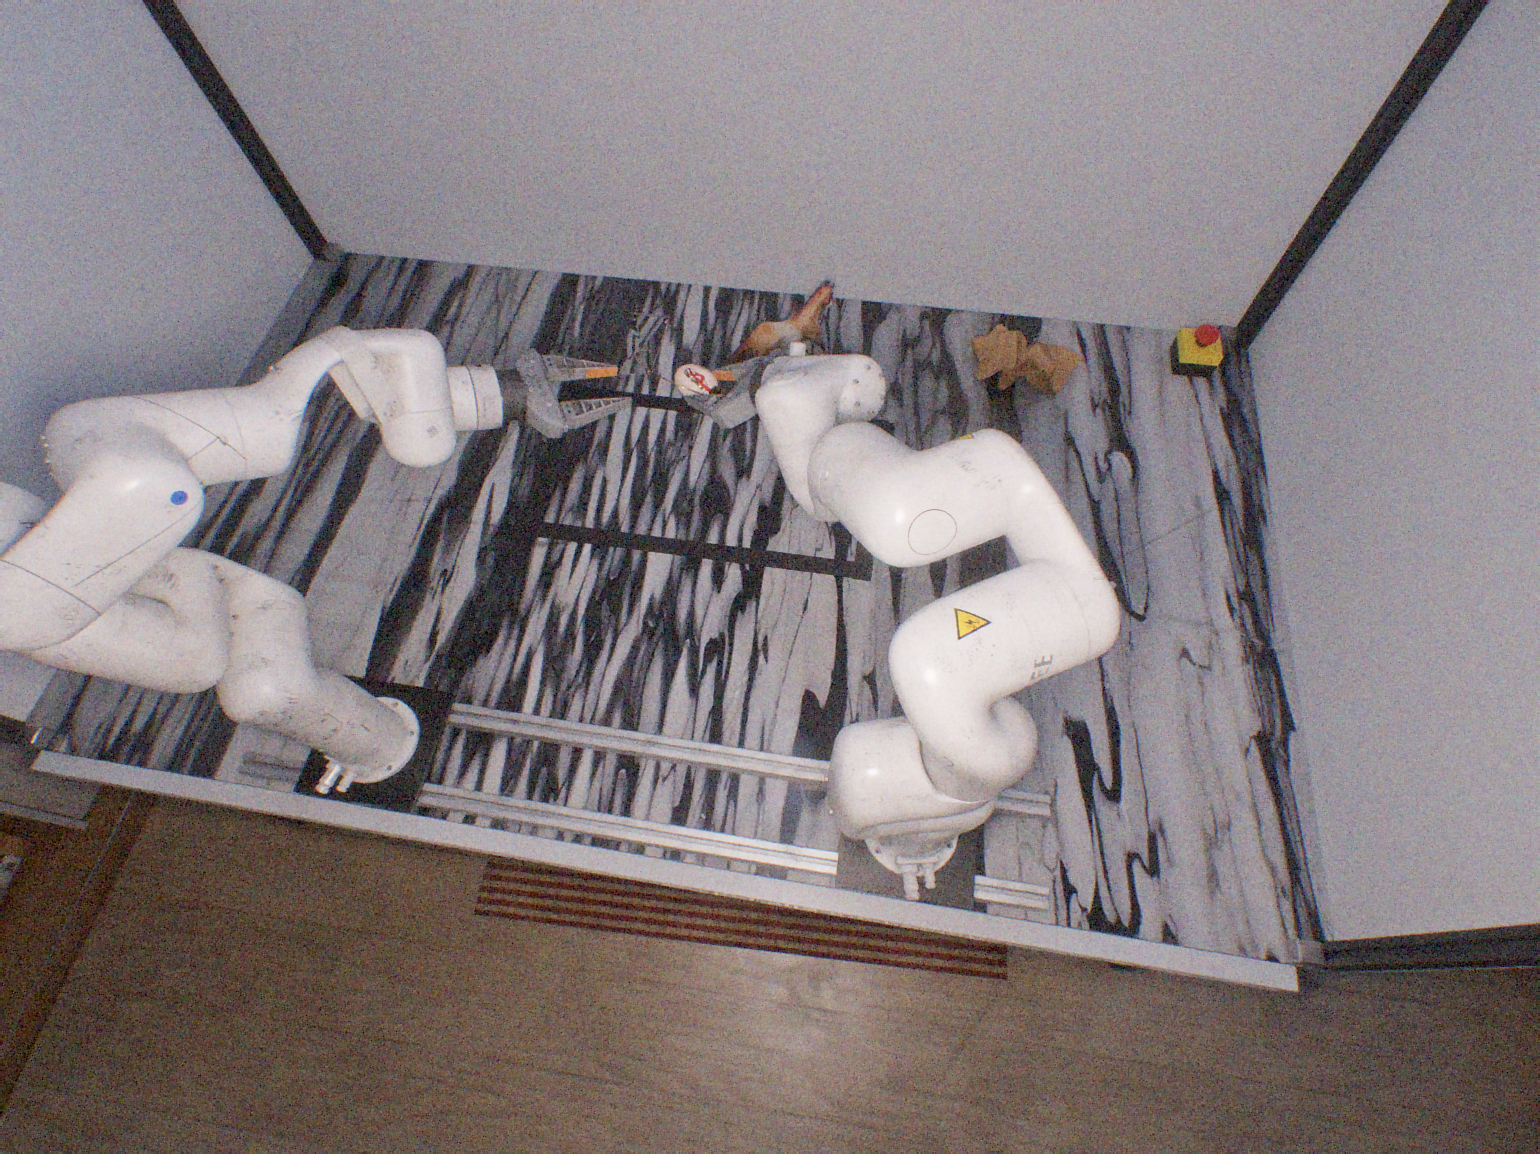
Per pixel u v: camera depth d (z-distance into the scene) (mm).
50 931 1659
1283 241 1317
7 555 579
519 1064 1596
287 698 876
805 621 1253
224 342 1486
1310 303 1286
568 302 1602
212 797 1151
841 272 1526
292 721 913
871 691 1195
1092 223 1346
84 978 1695
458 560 1325
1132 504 1336
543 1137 1537
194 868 1796
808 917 1705
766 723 1177
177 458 635
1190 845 1077
